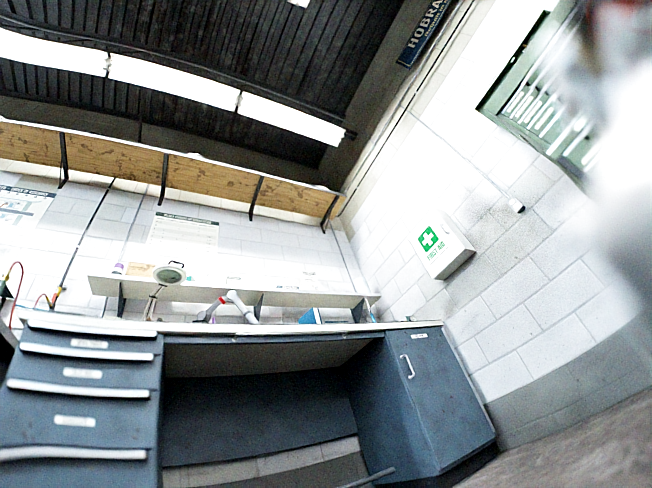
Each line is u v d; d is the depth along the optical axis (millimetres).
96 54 1772
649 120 63
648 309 79
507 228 1555
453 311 1811
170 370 1264
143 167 2109
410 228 2312
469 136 1881
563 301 1212
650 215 67
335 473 1375
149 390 788
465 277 1772
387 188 2677
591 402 969
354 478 1391
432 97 2265
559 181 1302
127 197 2123
